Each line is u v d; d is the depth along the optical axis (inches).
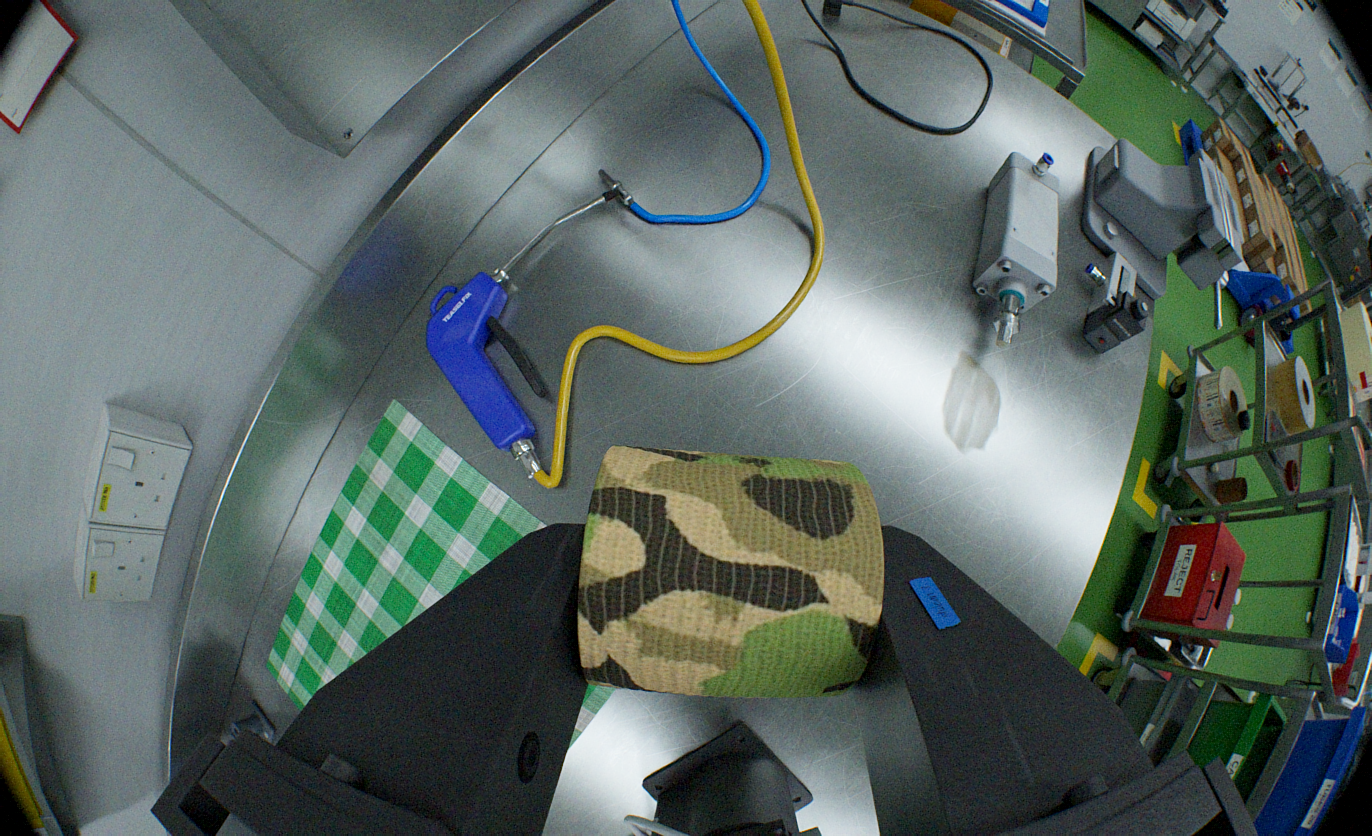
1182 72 52.50
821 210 13.77
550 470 12.64
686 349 13.08
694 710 11.03
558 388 13.11
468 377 12.42
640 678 2.93
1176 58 53.29
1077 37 16.16
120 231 5.07
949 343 12.60
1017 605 10.83
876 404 12.40
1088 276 12.74
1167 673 35.15
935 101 14.70
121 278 5.67
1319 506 14.77
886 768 2.15
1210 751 14.04
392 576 12.22
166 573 9.86
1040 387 12.10
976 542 11.37
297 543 12.70
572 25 12.11
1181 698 22.45
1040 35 15.89
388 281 12.43
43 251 2.77
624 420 12.79
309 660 11.73
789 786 10.17
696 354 12.71
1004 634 2.33
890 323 12.85
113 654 6.92
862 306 13.01
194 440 10.13
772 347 12.93
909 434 12.16
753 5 7.99
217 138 6.58
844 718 10.66
